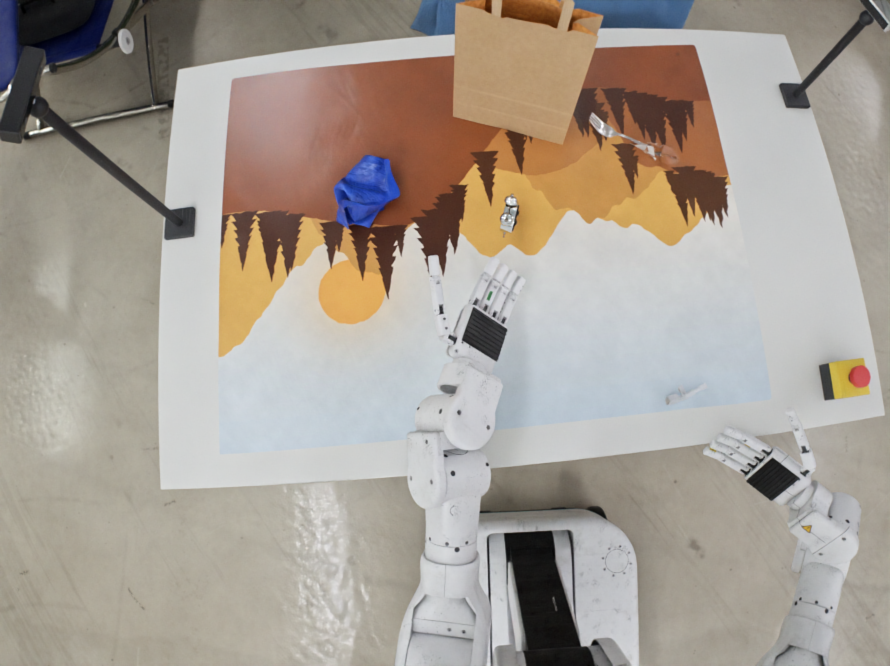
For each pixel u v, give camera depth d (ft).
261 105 3.397
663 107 3.391
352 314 3.127
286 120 3.372
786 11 6.421
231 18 6.358
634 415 3.017
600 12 4.312
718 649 4.940
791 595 5.030
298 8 6.370
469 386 2.437
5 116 1.710
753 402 3.027
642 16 4.346
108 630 4.961
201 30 6.330
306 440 2.991
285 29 6.305
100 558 5.109
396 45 3.483
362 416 3.017
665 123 3.367
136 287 5.670
